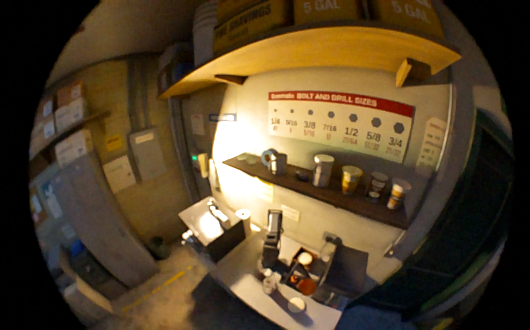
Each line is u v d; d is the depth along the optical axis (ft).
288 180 2.225
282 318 1.812
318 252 3.223
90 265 1.564
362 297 2.795
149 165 4.508
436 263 1.509
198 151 4.824
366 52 0.905
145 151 4.235
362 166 1.984
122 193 3.854
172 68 2.377
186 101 4.463
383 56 0.848
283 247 3.422
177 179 6.050
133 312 2.092
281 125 2.589
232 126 3.400
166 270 4.659
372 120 1.643
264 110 2.683
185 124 5.098
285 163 2.312
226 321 3.212
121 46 1.563
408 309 2.065
